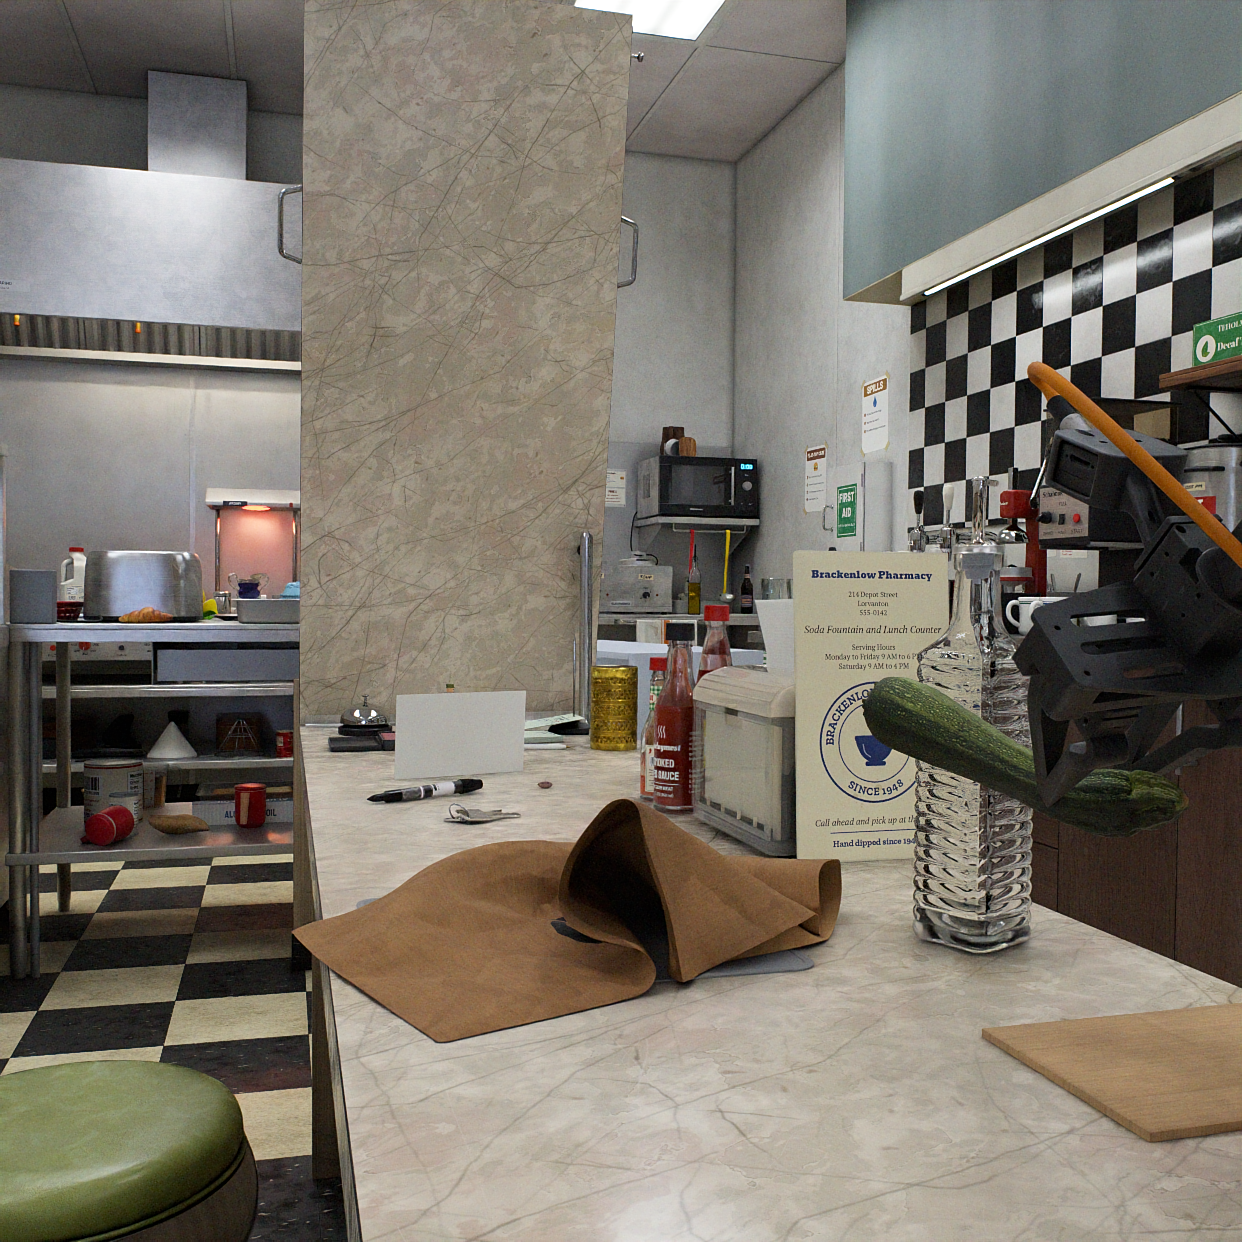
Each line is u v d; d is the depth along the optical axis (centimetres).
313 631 202.2
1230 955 219.5
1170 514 53.3
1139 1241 42.3
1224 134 263.1
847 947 78.0
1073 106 313.8
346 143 187.3
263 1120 228.2
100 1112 130.4
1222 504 274.3
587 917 74.0
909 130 396.5
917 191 391.5
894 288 426.2
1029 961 75.2
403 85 187.6
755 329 601.5
